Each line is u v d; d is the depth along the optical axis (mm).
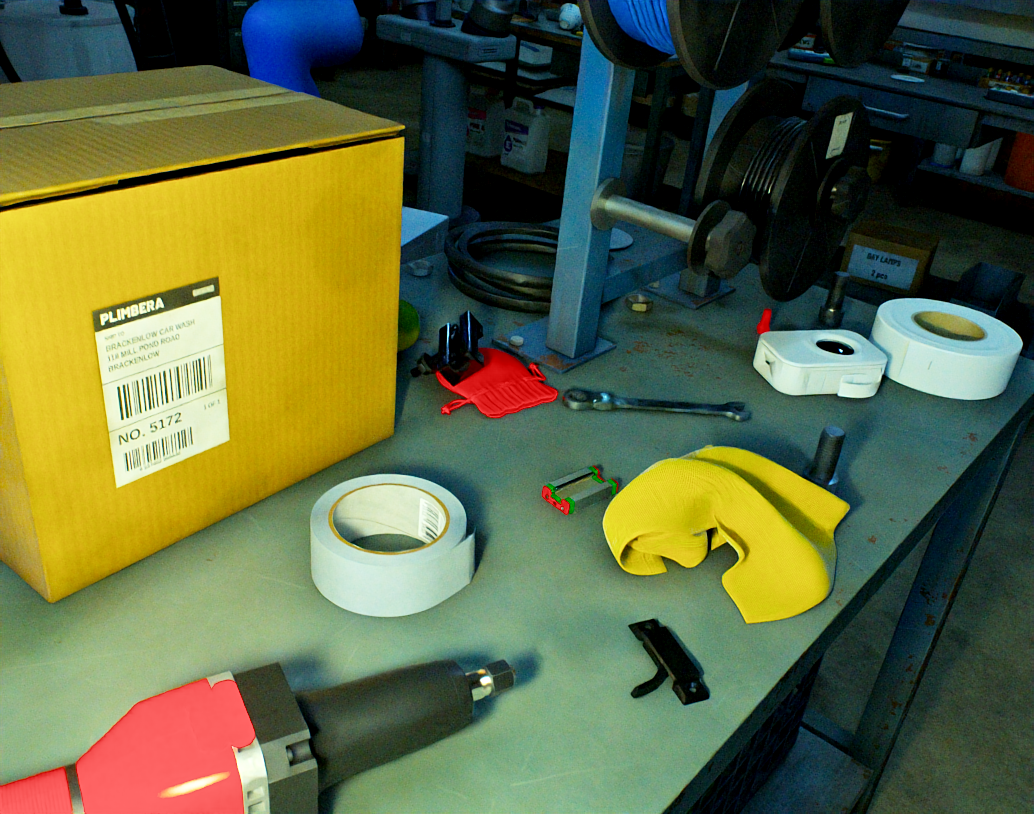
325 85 5985
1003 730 1787
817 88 2960
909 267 3095
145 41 5786
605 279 1018
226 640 624
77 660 597
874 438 946
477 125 4032
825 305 1185
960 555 1239
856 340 1055
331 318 743
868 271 3165
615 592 704
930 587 1281
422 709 520
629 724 596
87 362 588
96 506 633
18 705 562
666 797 551
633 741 584
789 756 1441
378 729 506
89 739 547
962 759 1716
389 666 618
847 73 2945
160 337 622
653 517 705
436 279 1191
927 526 891
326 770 492
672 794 553
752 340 1123
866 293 3116
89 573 650
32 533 610
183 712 475
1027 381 1099
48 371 569
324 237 704
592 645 653
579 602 690
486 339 1055
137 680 588
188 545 703
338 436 802
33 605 634
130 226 576
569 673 628
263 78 1281
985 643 1996
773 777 1403
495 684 556
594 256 974
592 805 541
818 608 711
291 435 757
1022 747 1755
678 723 600
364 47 7062
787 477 782
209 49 5504
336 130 691
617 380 1000
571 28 3562
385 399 833
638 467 857
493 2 3117
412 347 1020
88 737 548
